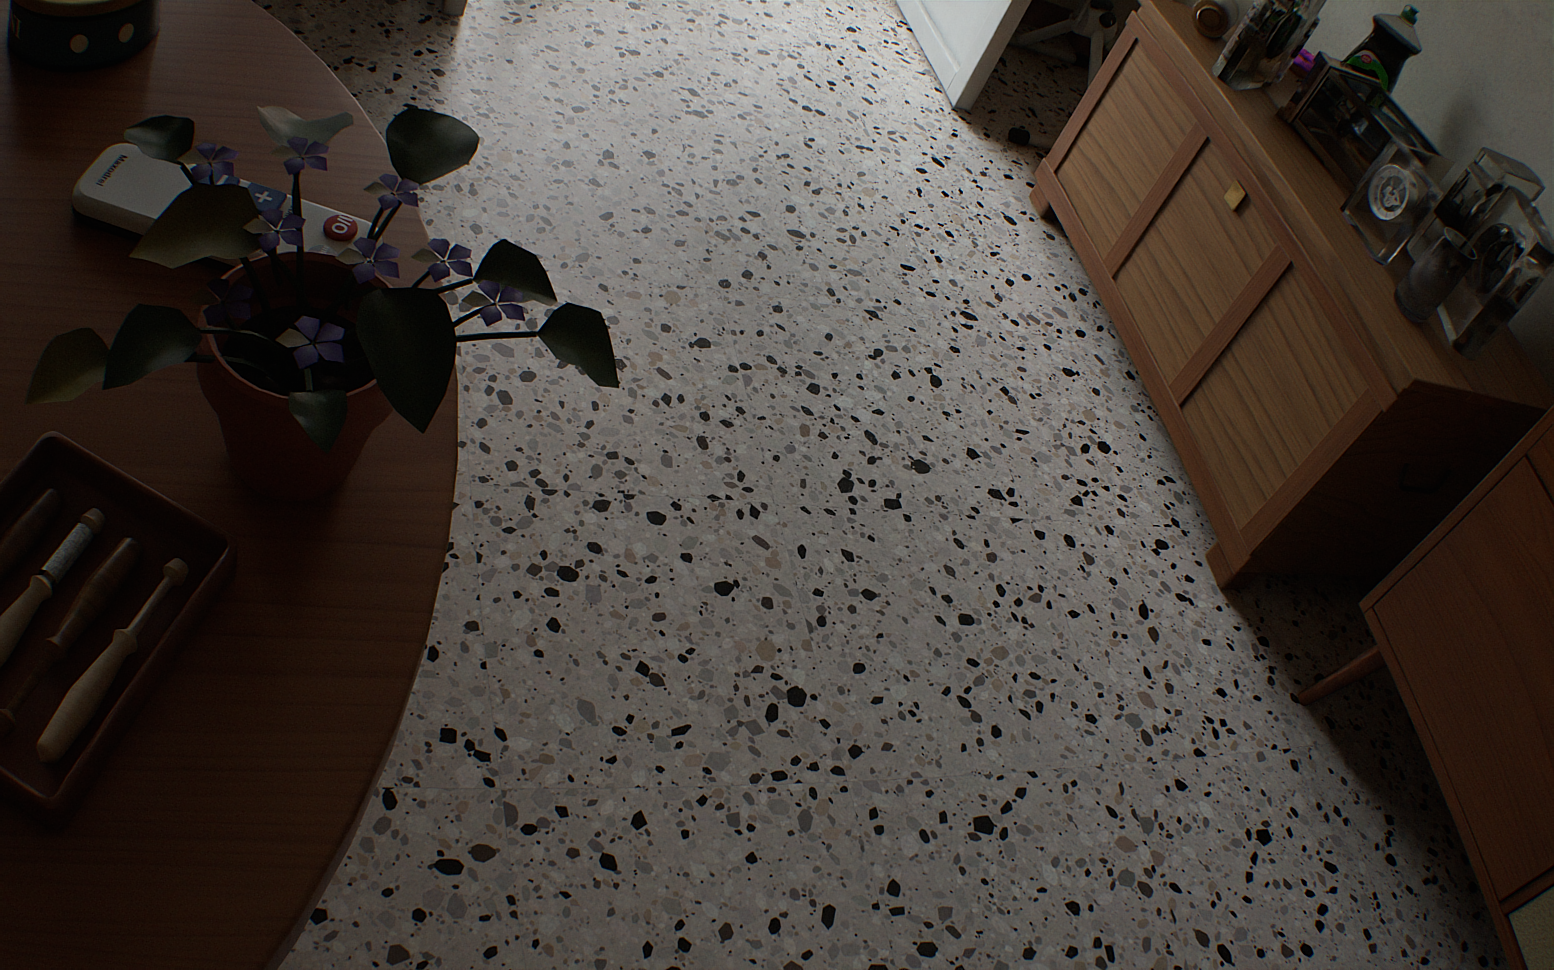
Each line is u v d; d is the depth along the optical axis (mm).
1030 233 2351
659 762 1373
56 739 395
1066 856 1485
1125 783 1591
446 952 1147
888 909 1356
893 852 1405
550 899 1224
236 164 631
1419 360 1578
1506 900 1376
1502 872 1388
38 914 367
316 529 513
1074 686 1666
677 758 1384
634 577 1518
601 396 1683
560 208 1898
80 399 504
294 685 466
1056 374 2092
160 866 399
